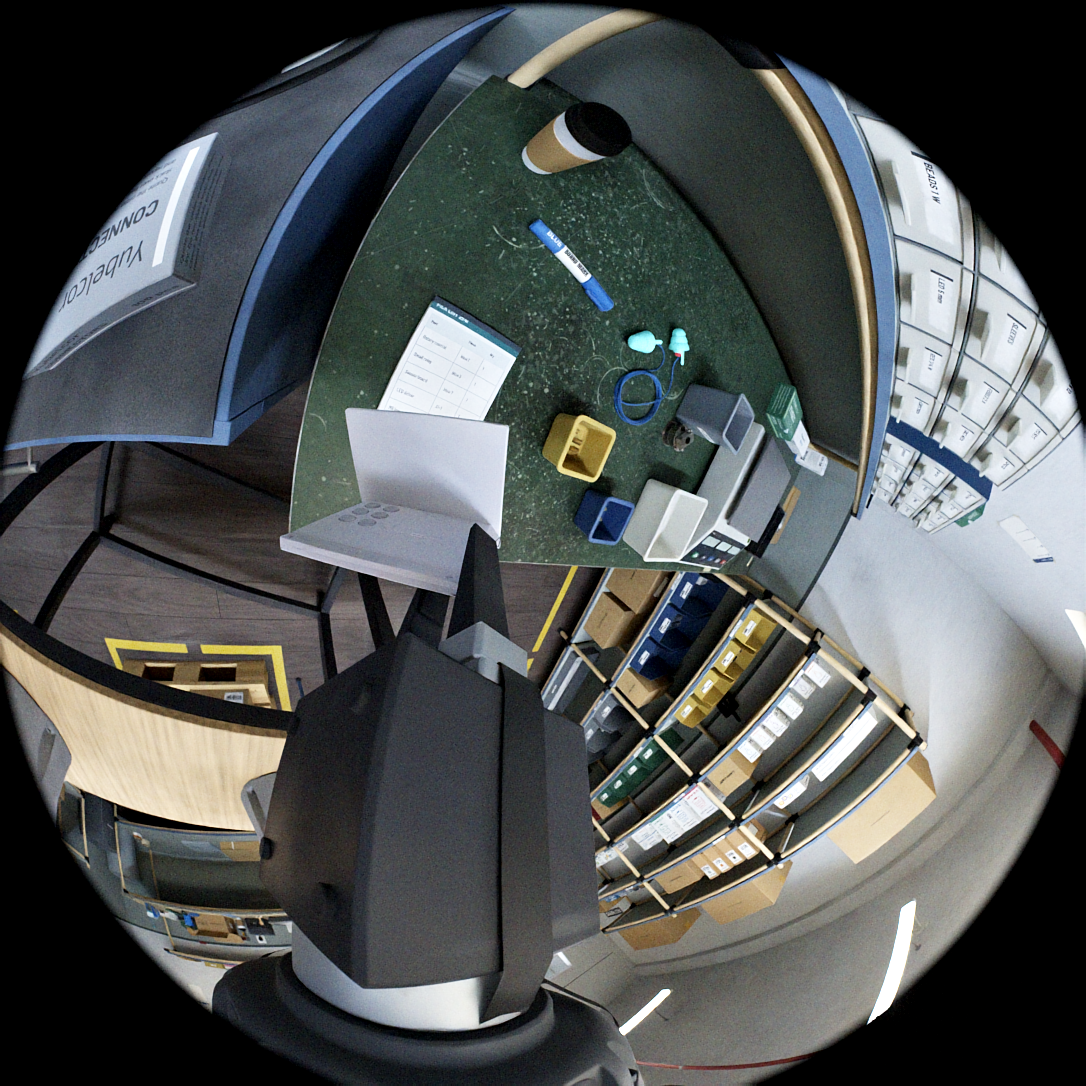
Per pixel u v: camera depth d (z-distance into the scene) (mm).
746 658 1485
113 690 135
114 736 128
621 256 291
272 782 316
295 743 62
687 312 387
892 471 388
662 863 1594
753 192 194
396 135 142
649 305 351
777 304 428
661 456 528
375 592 785
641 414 452
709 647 1846
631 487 527
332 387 231
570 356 343
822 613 1346
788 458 905
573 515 487
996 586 469
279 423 777
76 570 248
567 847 56
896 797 620
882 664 1053
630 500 543
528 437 376
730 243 334
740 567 1121
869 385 236
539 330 306
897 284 90
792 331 483
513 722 64
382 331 228
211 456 671
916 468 305
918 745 608
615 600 1941
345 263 473
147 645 689
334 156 69
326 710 59
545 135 126
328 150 60
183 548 714
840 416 683
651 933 1349
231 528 820
